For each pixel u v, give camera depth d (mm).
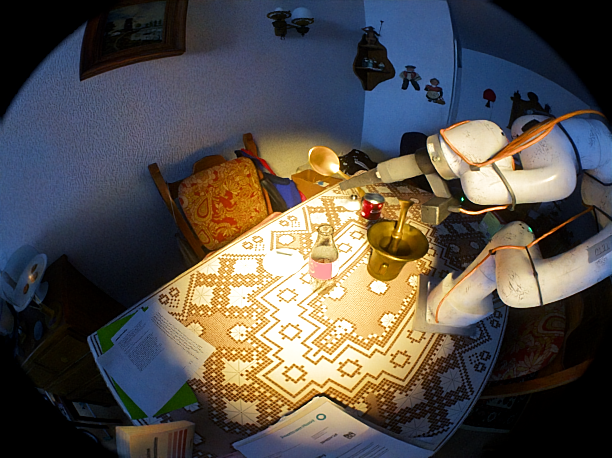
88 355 282
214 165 770
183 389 228
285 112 999
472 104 1679
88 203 481
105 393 297
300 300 425
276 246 563
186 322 363
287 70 808
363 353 317
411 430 147
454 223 637
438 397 200
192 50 422
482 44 676
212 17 320
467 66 1266
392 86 1232
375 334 349
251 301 422
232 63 591
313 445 137
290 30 599
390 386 248
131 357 257
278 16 422
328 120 1303
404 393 228
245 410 212
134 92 399
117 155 502
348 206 701
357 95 1368
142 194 671
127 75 323
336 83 1121
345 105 1338
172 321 359
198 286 447
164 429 94
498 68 940
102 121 374
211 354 308
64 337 207
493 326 303
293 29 602
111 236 619
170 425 116
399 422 172
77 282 435
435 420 152
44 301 231
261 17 443
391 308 396
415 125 1369
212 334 347
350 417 187
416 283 445
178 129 644
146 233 763
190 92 570
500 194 148
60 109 192
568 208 1106
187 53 421
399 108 1349
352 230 614
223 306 407
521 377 405
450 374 238
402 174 247
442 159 202
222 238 863
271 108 917
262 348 331
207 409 201
